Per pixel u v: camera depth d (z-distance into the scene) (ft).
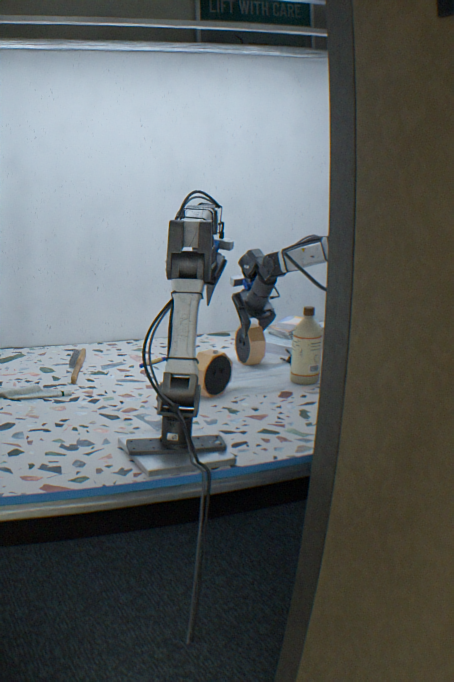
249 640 6.235
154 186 8.223
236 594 7.104
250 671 5.733
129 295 8.263
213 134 8.305
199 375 6.255
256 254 6.916
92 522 8.611
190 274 5.376
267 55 8.377
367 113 2.916
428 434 2.490
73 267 8.129
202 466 4.740
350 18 3.188
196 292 5.291
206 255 5.344
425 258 2.570
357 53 2.959
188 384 5.103
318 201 8.597
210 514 8.880
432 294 2.525
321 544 3.346
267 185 8.467
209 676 5.749
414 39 2.587
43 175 8.036
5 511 4.671
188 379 5.142
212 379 6.285
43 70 7.971
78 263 8.135
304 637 3.371
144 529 8.735
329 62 3.466
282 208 8.508
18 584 7.610
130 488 4.740
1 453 5.286
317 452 3.526
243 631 6.404
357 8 2.933
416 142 2.614
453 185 2.413
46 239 8.083
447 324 2.433
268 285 6.758
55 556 8.203
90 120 8.072
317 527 3.400
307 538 3.541
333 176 3.449
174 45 8.081
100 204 8.145
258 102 8.389
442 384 2.438
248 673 5.707
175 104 8.226
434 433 2.456
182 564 7.849
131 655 6.213
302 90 8.468
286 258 6.525
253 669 5.756
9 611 7.079
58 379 6.972
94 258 8.162
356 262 3.012
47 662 6.177
